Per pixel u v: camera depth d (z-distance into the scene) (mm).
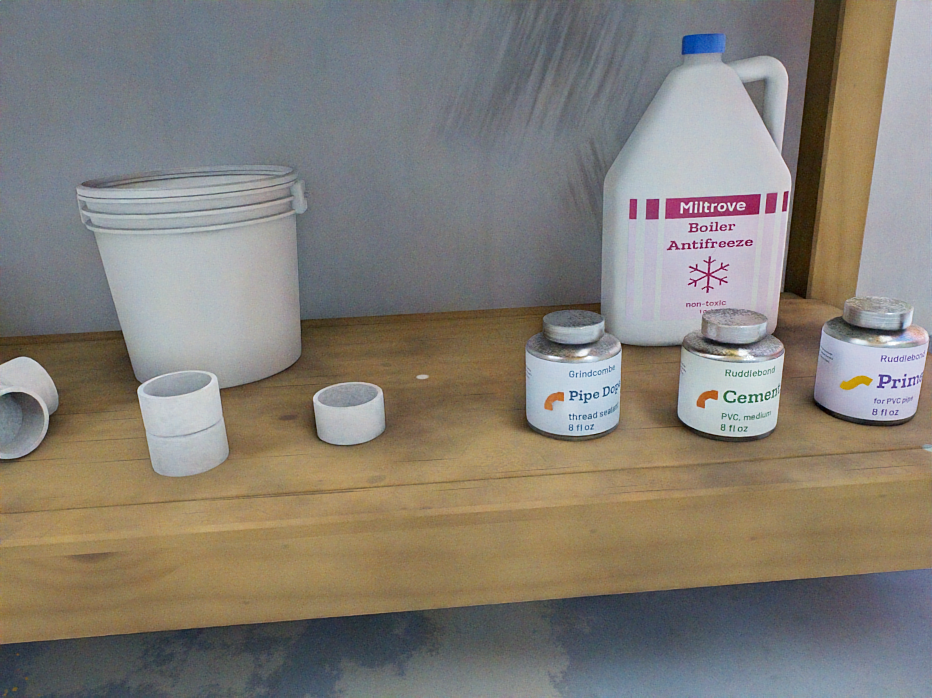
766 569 519
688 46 705
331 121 905
